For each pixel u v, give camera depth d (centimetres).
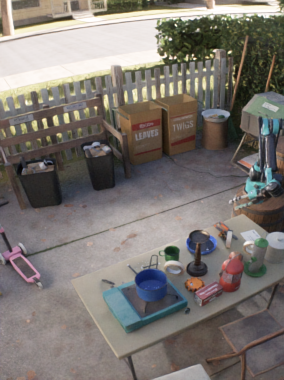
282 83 417.2
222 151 451.2
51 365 218.7
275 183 185.2
